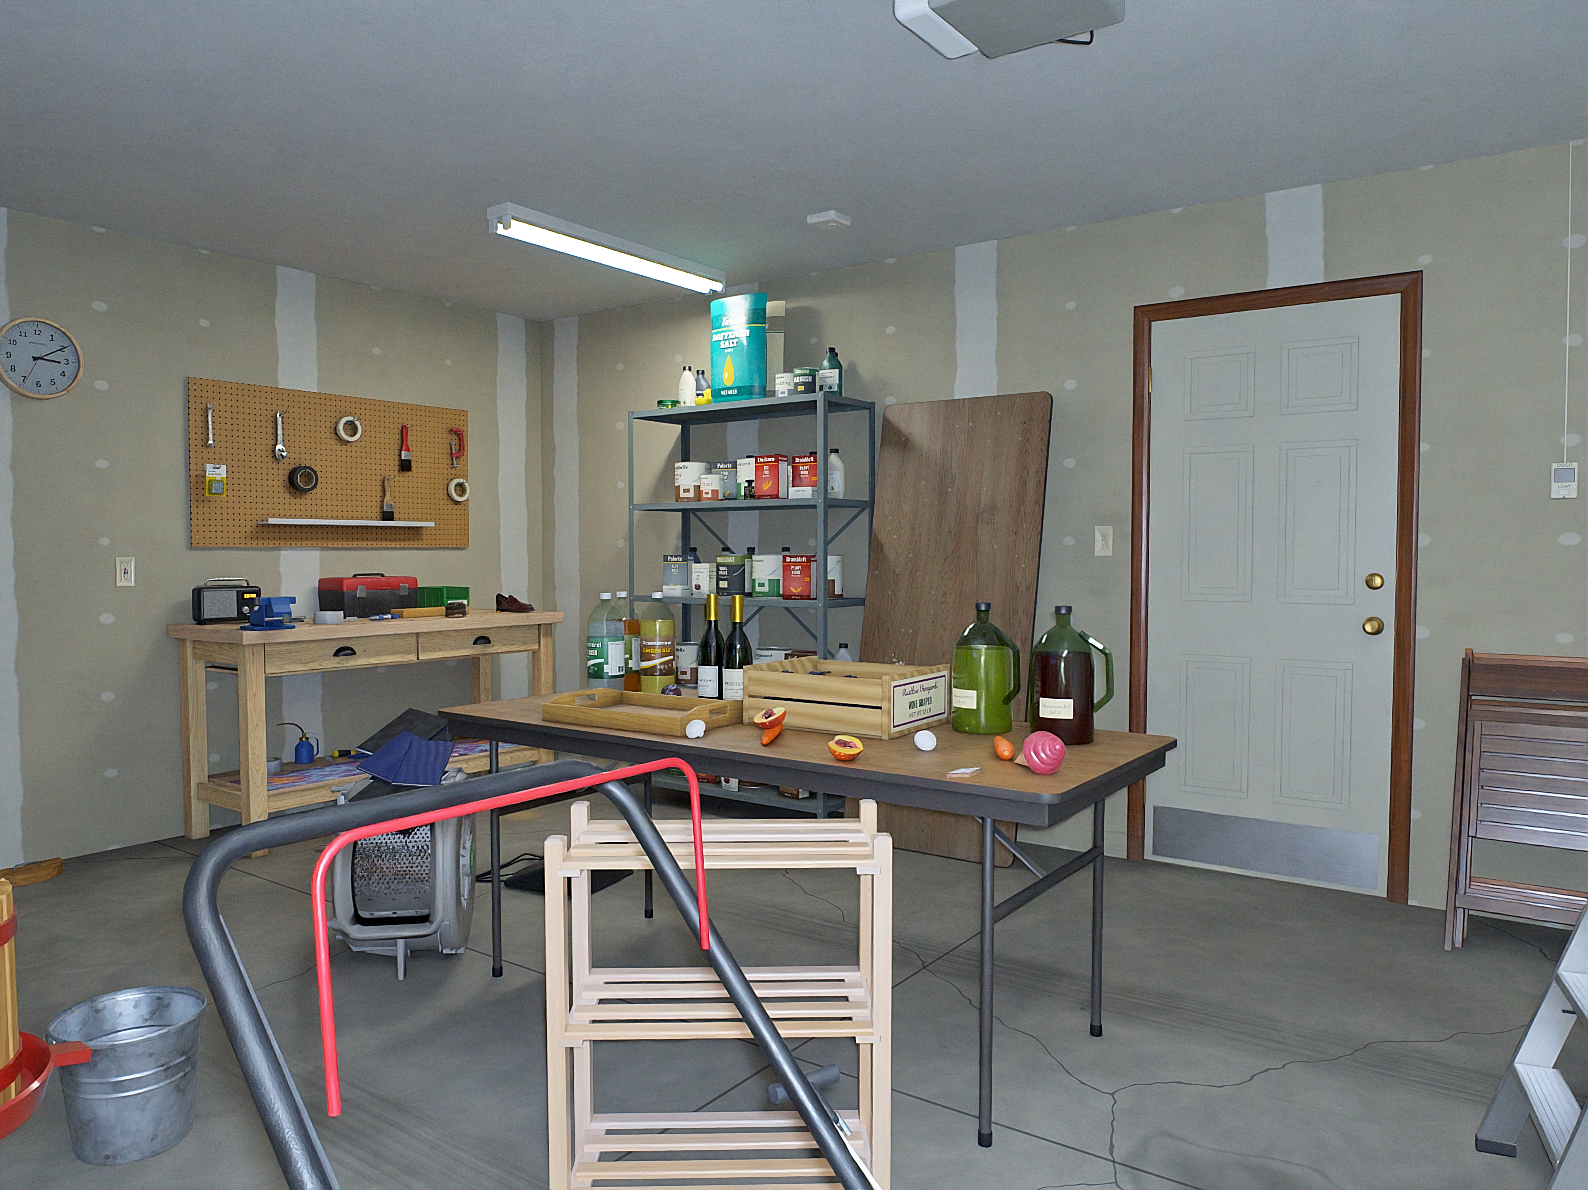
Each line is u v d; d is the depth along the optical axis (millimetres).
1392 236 3596
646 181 3721
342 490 5050
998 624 4230
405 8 2514
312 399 4918
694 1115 2137
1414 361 3560
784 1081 973
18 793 4028
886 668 2929
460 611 4938
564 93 2996
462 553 5634
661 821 2108
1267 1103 2325
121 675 4314
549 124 3216
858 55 2767
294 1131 684
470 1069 2485
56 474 4107
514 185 3757
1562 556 3355
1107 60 2789
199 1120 2248
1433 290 3533
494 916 3021
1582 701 3204
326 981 701
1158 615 4096
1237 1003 2846
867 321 4791
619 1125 2108
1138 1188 2016
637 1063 2519
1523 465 3406
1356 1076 2441
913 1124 2249
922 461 4534
